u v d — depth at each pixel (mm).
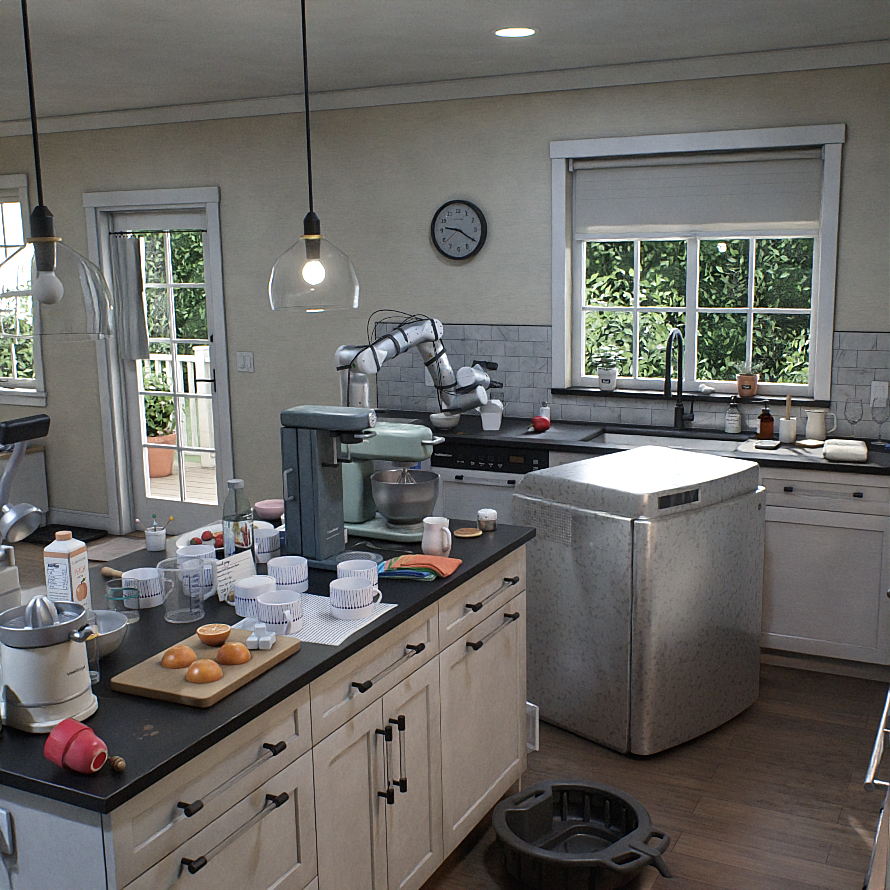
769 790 3657
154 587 2782
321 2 3623
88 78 5161
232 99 6010
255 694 2236
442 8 3753
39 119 6676
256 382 6358
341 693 2542
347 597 2648
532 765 3862
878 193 4695
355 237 5893
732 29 4240
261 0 3576
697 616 3874
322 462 3041
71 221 6783
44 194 6845
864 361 4832
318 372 6152
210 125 6191
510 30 4139
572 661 4012
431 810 2998
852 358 4852
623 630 3808
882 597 4387
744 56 4787
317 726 2445
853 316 4827
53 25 3914
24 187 6888
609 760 3888
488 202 5512
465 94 5453
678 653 3841
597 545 3843
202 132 6224
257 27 4021
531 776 3783
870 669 4538
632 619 3792
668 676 3829
